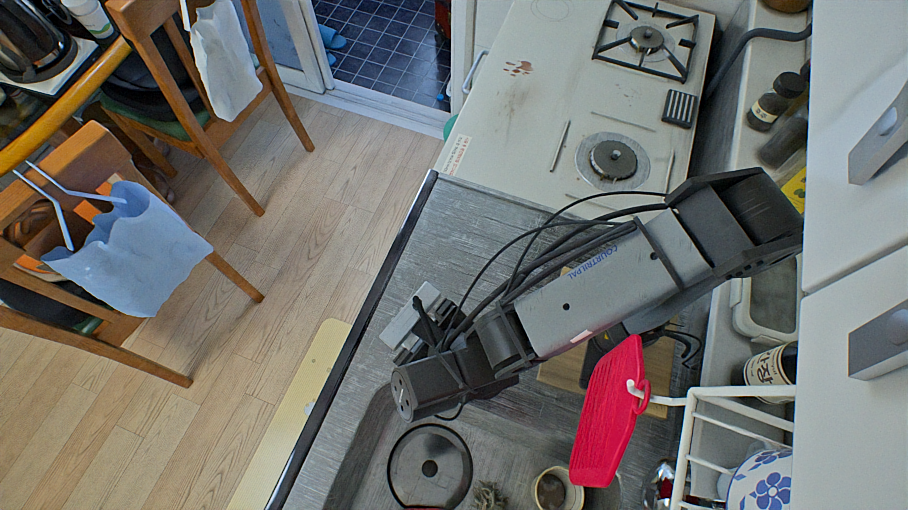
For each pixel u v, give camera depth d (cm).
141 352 159.1
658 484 45.5
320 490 66.9
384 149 198.0
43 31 105.1
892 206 15.1
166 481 142.0
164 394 153.2
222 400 152.6
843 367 14.9
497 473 85.3
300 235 179.6
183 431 148.3
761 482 24.5
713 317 68.5
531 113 100.9
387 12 235.6
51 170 80.0
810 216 19.5
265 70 158.8
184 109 131.2
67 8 119.7
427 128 202.7
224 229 180.3
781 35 90.1
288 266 173.8
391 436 87.7
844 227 17.1
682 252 37.6
